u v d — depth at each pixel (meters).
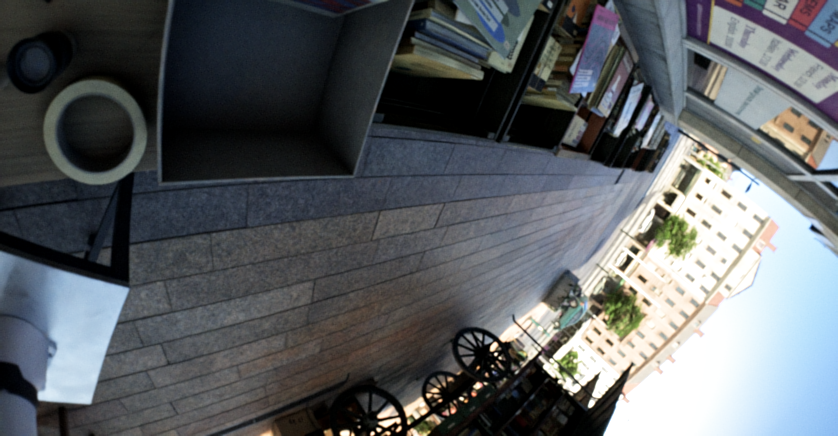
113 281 0.389
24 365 0.236
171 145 0.228
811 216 2.624
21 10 0.095
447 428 2.879
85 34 0.148
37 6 0.104
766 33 0.976
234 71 0.265
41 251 0.284
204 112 0.268
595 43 0.778
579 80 0.844
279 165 0.273
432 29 0.481
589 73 0.861
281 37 0.276
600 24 0.734
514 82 0.758
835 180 1.540
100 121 0.197
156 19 0.187
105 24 0.157
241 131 0.302
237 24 0.239
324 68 0.330
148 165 0.255
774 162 2.792
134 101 0.198
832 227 2.279
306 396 2.578
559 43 0.846
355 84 0.297
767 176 3.008
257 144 0.291
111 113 0.202
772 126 2.171
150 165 0.257
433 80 0.892
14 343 0.234
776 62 1.120
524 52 0.723
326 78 0.338
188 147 0.237
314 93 0.342
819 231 3.017
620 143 1.702
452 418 2.998
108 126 0.205
